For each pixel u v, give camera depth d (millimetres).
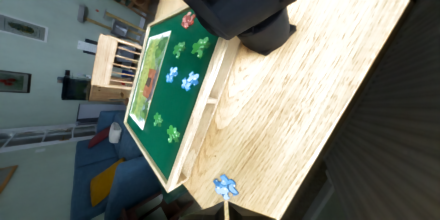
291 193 137
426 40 288
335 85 123
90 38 2414
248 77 187
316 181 638
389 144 237
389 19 105
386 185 203
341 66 122
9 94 1998
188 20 240
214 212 97
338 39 125
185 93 222
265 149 160
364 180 252
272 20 116
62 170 1551
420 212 150
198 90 199
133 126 390
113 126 1766
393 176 198
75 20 2197
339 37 125
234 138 192
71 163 1680
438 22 284
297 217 672
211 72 175
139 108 367
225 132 204
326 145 628
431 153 170
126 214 984
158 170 249
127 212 994
